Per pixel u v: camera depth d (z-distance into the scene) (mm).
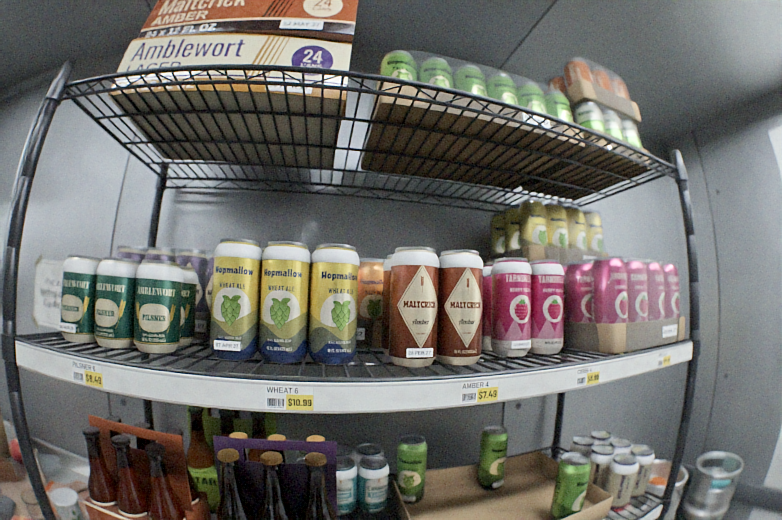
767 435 520
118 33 635
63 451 530
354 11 436
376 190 858
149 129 461
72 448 561
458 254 416
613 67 823
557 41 775
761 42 359
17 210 235
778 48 313
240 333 361
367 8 729
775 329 616
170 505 312
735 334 819
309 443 426
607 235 1035
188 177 698
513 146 532
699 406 931
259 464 405
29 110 610
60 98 269
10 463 308
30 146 243
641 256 1074
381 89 403
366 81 894
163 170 641
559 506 446
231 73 393
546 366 377
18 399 211
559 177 658
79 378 244
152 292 334
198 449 491
